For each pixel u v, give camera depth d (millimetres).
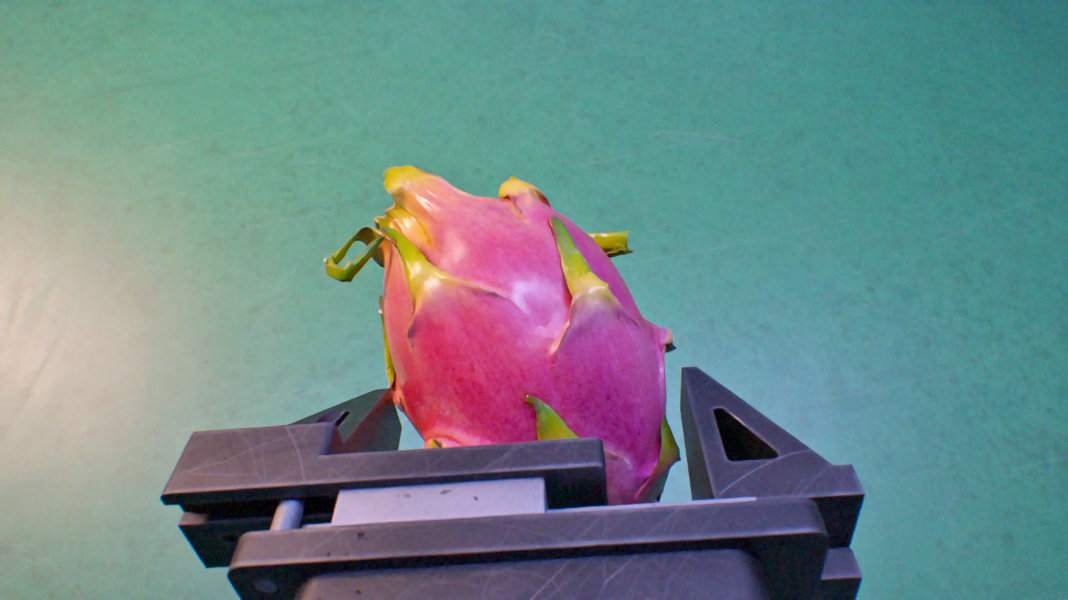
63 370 390
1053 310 481
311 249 442
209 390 394
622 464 182
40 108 469
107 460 371
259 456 147
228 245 437
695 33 571
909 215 506
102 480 366
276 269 433
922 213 508
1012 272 492
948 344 459
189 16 521
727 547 125
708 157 511
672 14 578
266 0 537
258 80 500
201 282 424
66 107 472
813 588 133
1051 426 440
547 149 499
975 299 478
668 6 582
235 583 131
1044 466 427
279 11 533
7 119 462
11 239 423
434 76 519
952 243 499
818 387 435
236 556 130
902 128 546
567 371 171
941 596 384
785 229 489
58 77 482
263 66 506
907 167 528
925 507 407
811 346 448
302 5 538
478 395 172
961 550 397
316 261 438
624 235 218
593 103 524
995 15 622
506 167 488
